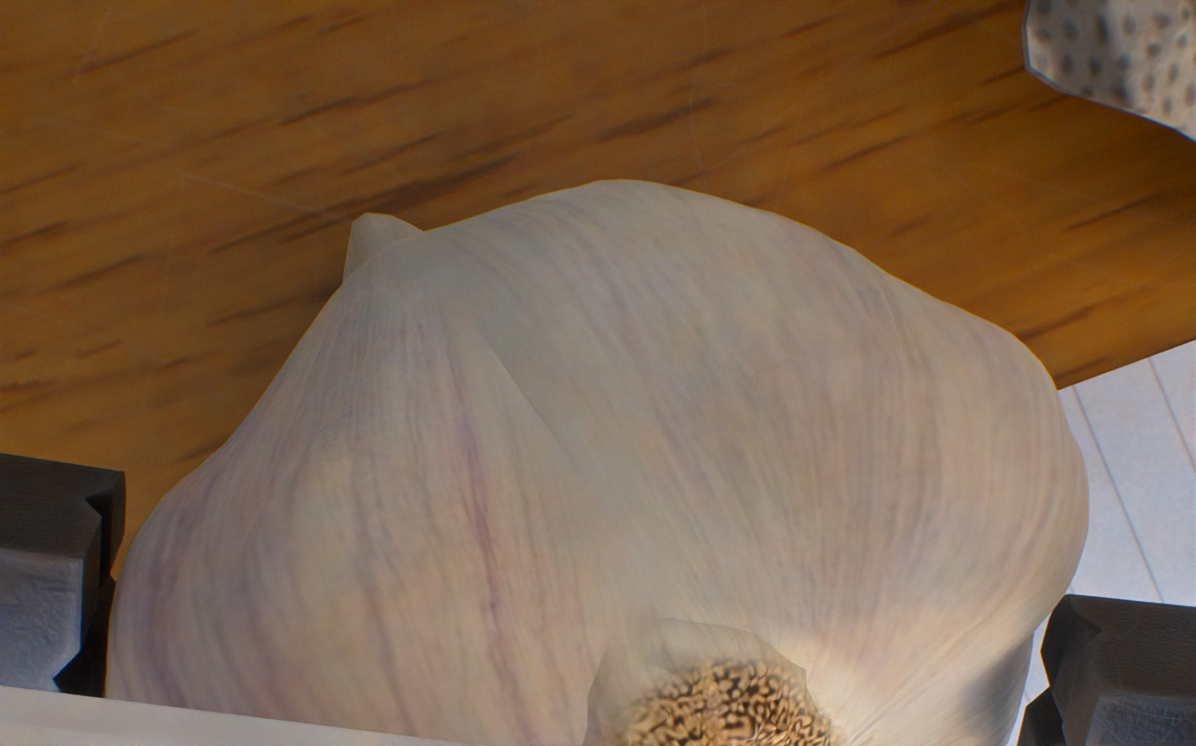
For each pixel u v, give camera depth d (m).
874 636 0.169
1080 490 0.174
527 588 0.160
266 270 0.214
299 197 0.215
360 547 0.155
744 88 0.218
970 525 0.166
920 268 0.217
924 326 0.167
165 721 0.131
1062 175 0.218
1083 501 0.174
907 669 0.172
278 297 0.214
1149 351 0.217
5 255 0.214
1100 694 0.168
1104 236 0.218
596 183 0.172
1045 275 0.217
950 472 0.165
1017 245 0.217
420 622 0.155
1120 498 0.214
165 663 0.159
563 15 0.218
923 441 0.164
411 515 0.158
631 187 0.170
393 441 0.161
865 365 0.161
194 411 0.212
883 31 0.219
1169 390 0.216
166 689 0.159
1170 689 0.169
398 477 0.159
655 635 0.163
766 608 0.165
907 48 0.219
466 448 0.161
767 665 0.166
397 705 0.155
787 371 0.159
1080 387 0.216
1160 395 0.216
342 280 0.214
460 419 0.162
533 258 0.167
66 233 0.214
